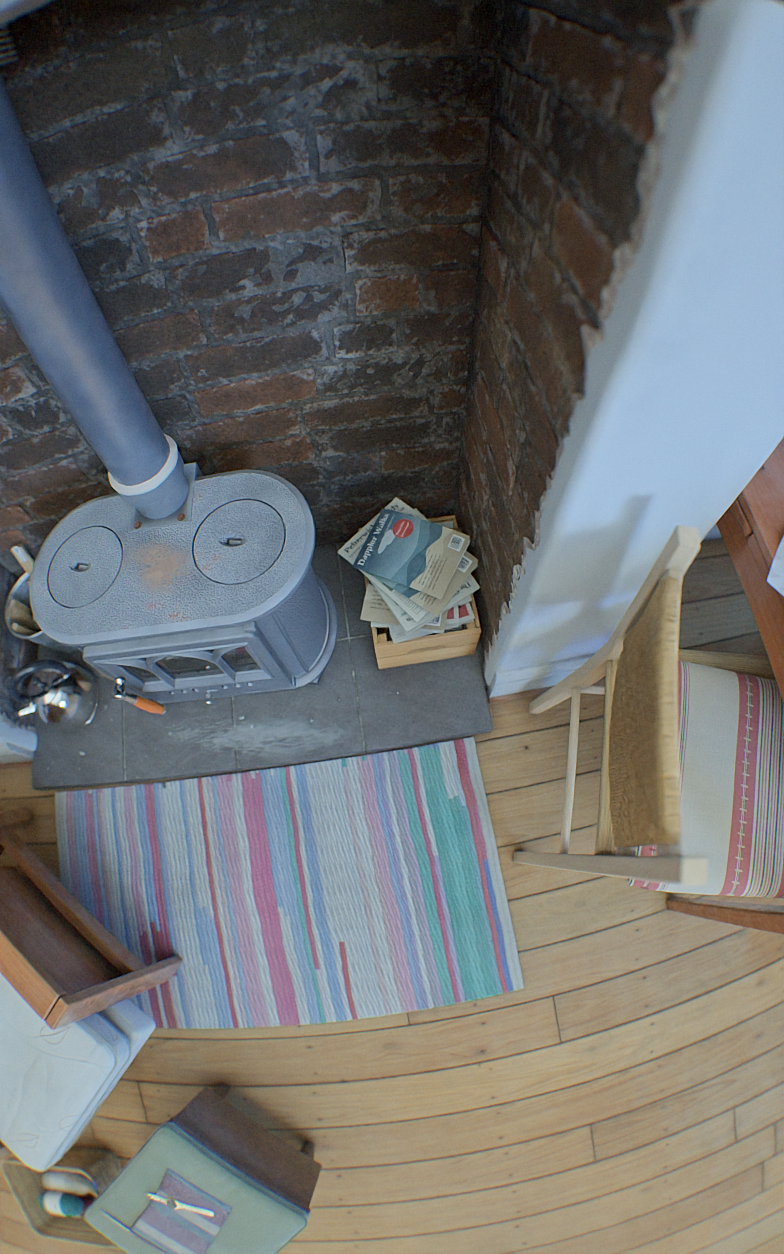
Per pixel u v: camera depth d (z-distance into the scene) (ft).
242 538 2.922
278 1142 2.690
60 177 1.536
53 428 2.870
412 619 3.708
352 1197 2.773
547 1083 3.199
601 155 1.127
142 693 3.487
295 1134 3.016
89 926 3.049
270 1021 3.393
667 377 1.433
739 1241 2.245
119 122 1.412
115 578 2.825
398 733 4.175
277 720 4.211
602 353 1.458
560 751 4.244
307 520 2.957
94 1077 2.124
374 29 1.304
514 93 1.466
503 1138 3.010
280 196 1.960
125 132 1.464
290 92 1.511
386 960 3.609
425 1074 3.259
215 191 1.855
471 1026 3.415
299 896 3.790
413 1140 3.017
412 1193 2.799
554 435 2.050
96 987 2.394
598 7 0.793
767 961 3.471
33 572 2.857
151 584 2.800
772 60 0.535
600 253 1.318
